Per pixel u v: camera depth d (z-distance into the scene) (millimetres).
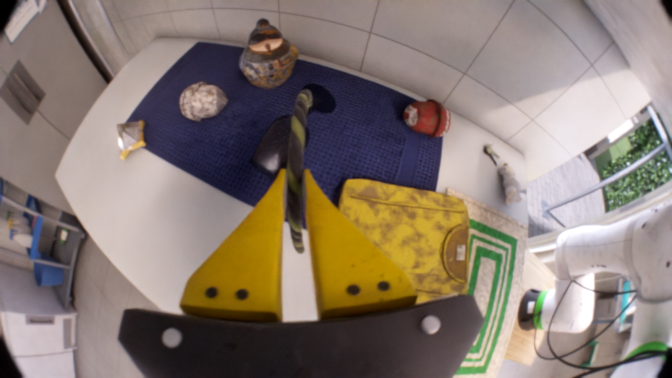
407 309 57
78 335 495
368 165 345
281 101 372
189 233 271
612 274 667
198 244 268
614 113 167
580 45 143
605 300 983
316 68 416
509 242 327
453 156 381
